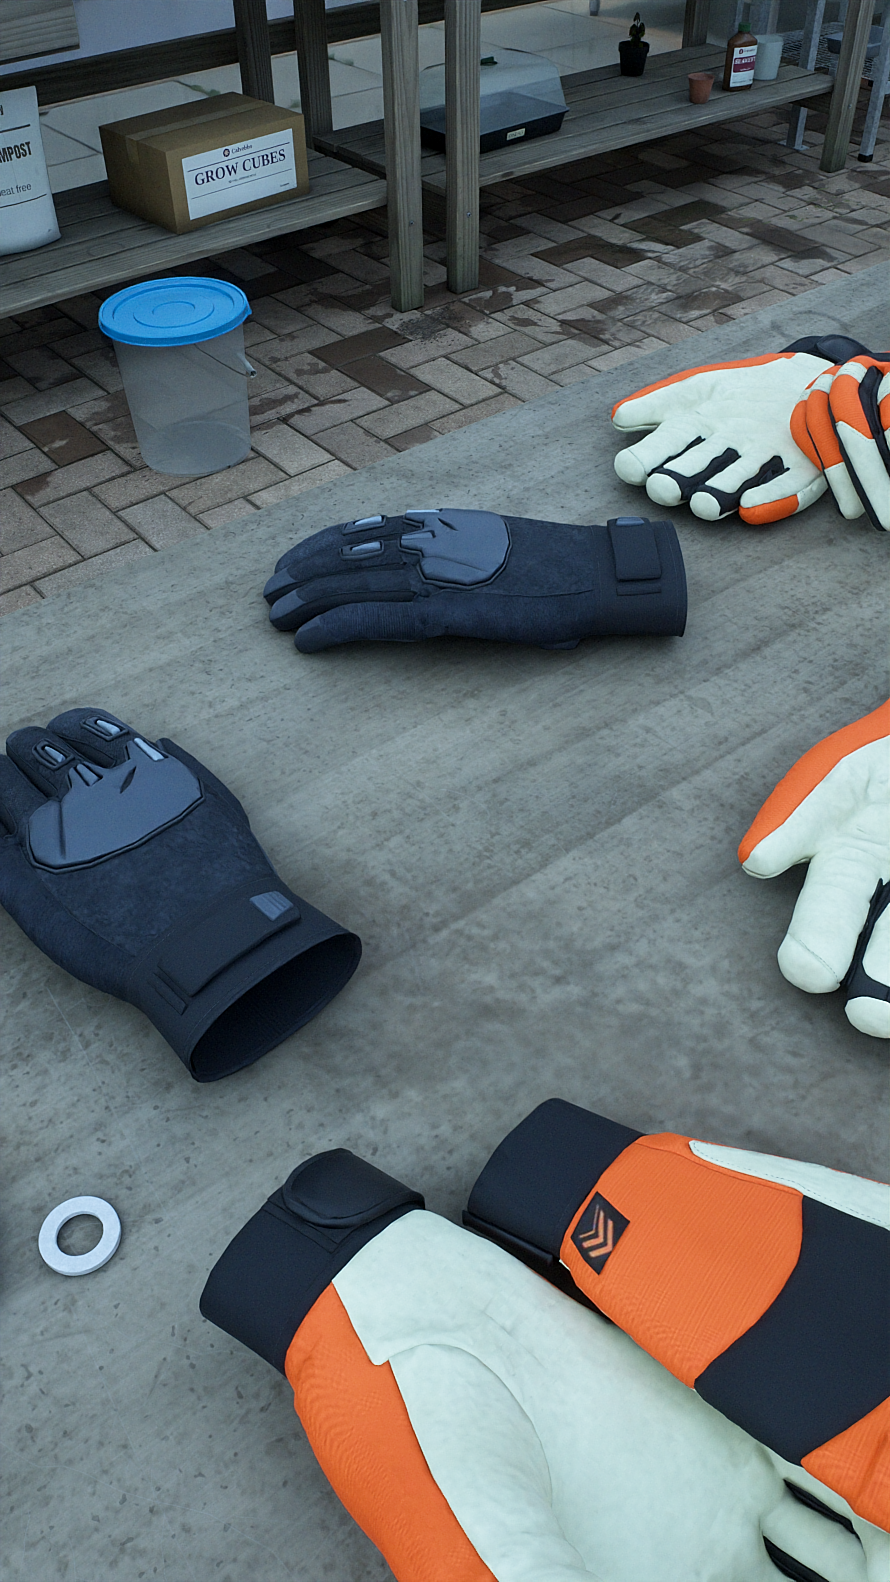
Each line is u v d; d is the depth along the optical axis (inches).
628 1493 13.30
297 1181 15.54
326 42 118.29
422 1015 20.12
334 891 22.05
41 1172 18.17
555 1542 11.57
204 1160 18.30
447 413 99.83
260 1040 19.58
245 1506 14.90
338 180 110.62
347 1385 13.37
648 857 22.53
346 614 25.87
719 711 25.39
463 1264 15.02
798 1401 13.08
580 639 27.16
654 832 22.97
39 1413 15.70
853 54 131.99
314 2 115.18
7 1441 15.45
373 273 120.52
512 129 118.17
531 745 24.72
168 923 19.31
